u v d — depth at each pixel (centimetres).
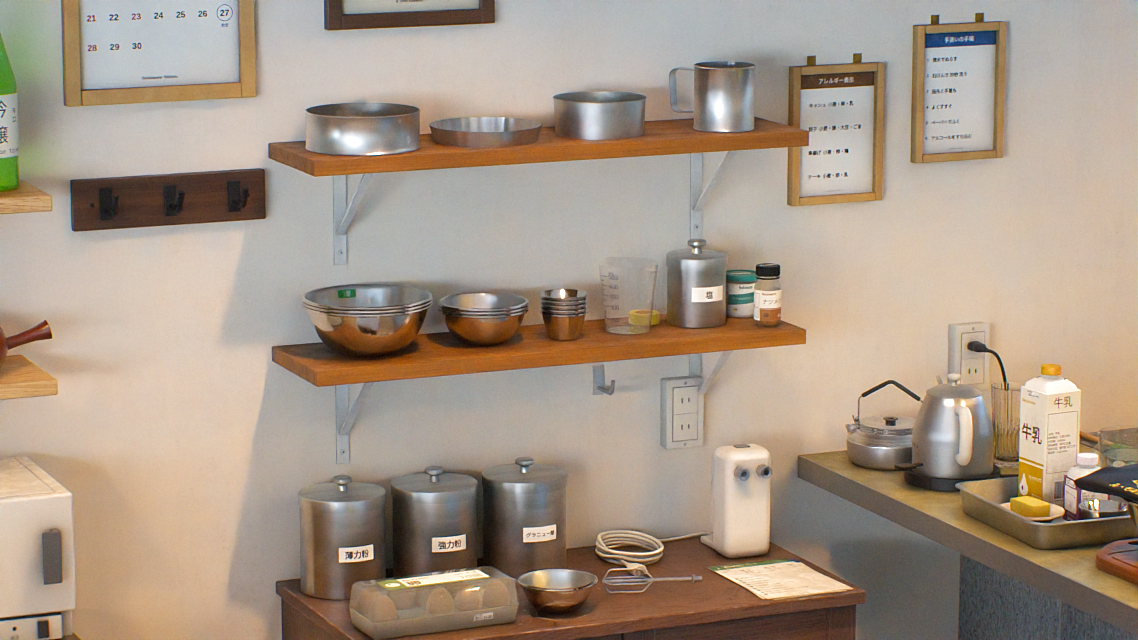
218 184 537.0
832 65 577.7
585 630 529.6
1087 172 604.4
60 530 506.6
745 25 571.8
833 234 585.7
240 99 537.9
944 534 545.0
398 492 548.8
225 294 542.6
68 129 527.4
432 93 551.0
